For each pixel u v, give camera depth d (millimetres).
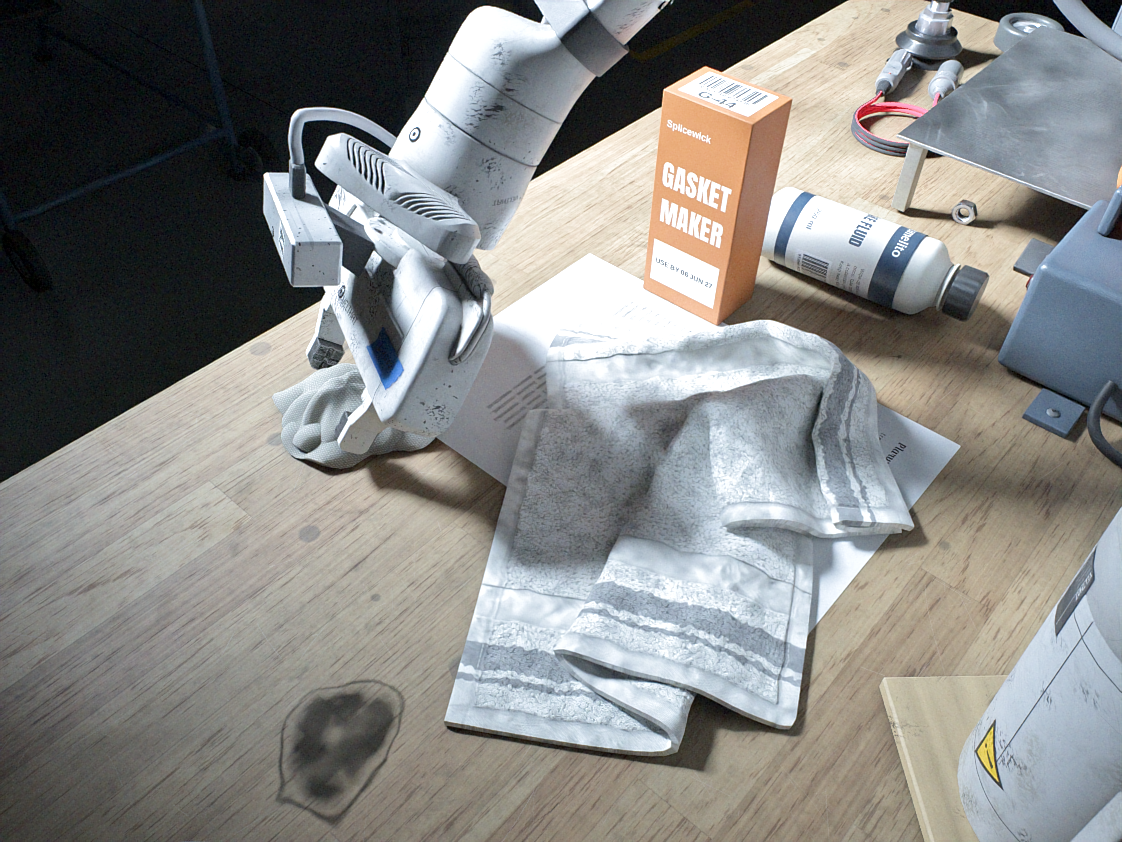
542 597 498
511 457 572
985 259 728
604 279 699
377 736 445
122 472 558
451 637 484
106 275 2170
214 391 607
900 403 613
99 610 491
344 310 560
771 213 684
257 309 2096
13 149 2550
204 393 606
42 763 433
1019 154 711
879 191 794
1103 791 337
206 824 416
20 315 2064
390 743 443
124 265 2198
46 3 2613
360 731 448
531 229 743
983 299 693
